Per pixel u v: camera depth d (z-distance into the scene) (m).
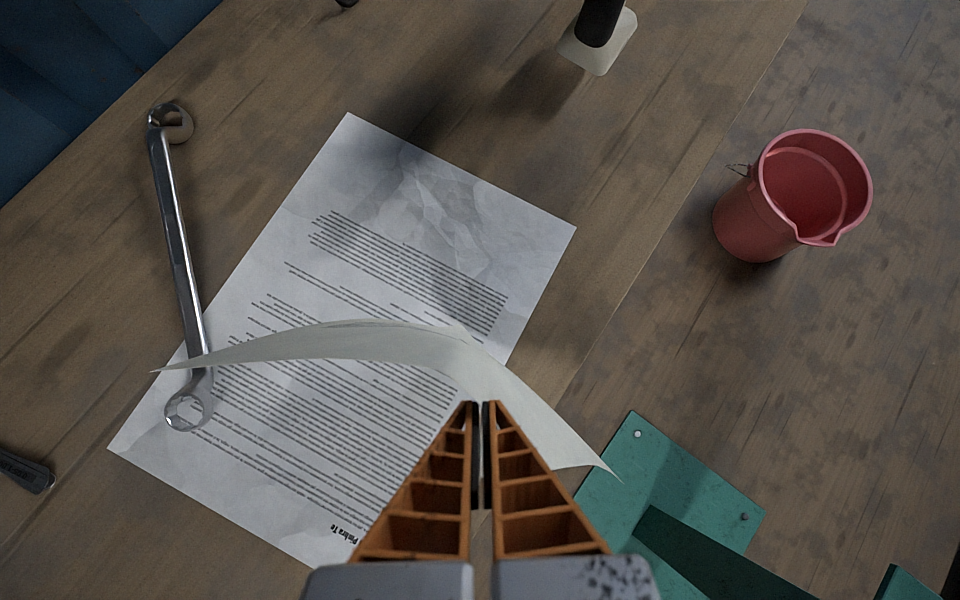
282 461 0.419
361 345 0.168
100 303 0.445
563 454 0.169
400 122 0.509
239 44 0.522
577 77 0.535
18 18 0.423
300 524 0.408
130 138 0.488
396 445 0.428
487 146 0.508
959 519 1.312
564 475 1.285
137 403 0.425
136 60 0.527
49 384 0.425
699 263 1.458
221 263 0.461
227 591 0.393
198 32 0.523
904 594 0.495
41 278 0.448
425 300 0.462
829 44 1.690
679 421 1.337
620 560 0.075
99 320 0.442
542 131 0.516
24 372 0.427
